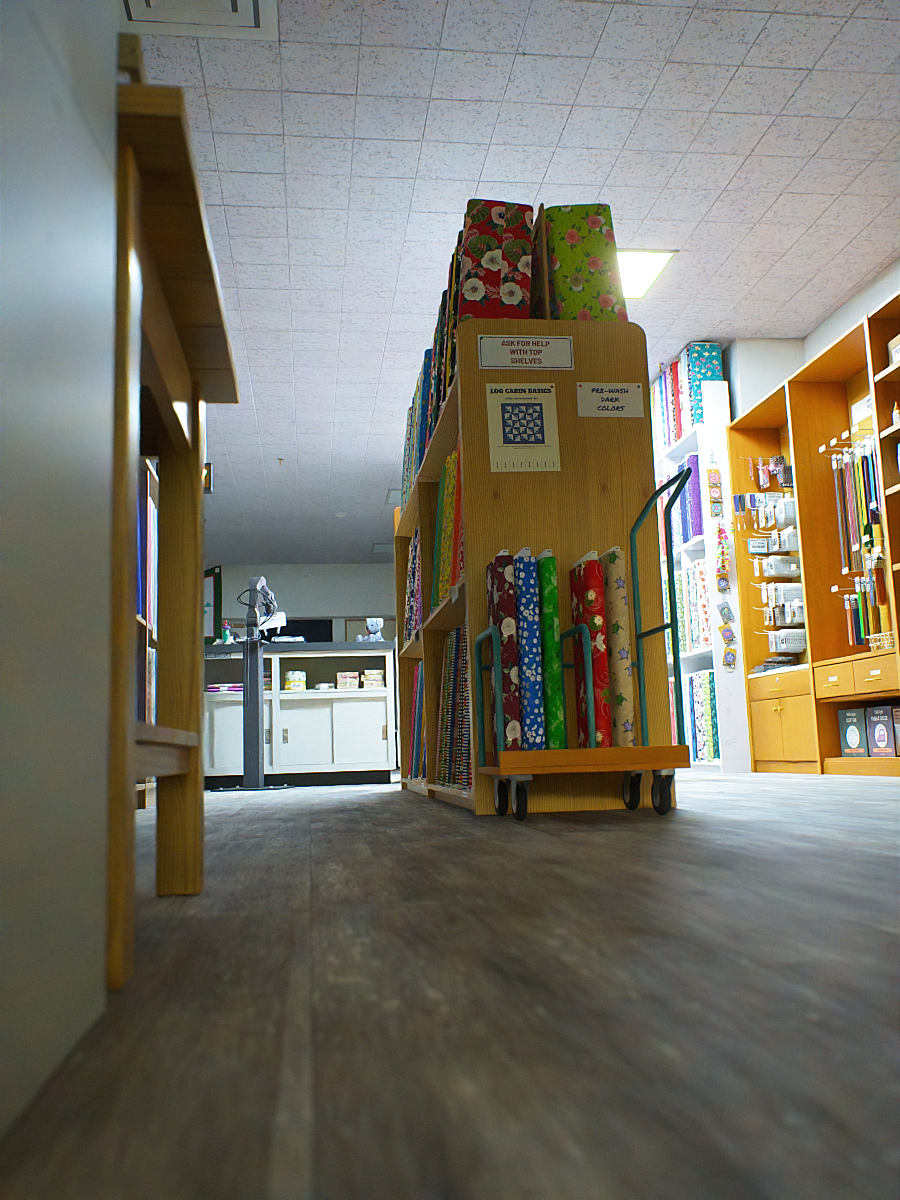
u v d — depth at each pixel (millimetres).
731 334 6823
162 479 1497
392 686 6790
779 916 1086
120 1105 555
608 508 3188
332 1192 435
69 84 690
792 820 2405
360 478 10059
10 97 549
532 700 2736
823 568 5757
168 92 901
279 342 6702
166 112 898
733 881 1374
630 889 1331
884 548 5573
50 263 631
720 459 6737
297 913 1221
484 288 3307
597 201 5106
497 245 3334
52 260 636
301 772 6637
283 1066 615
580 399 3227
